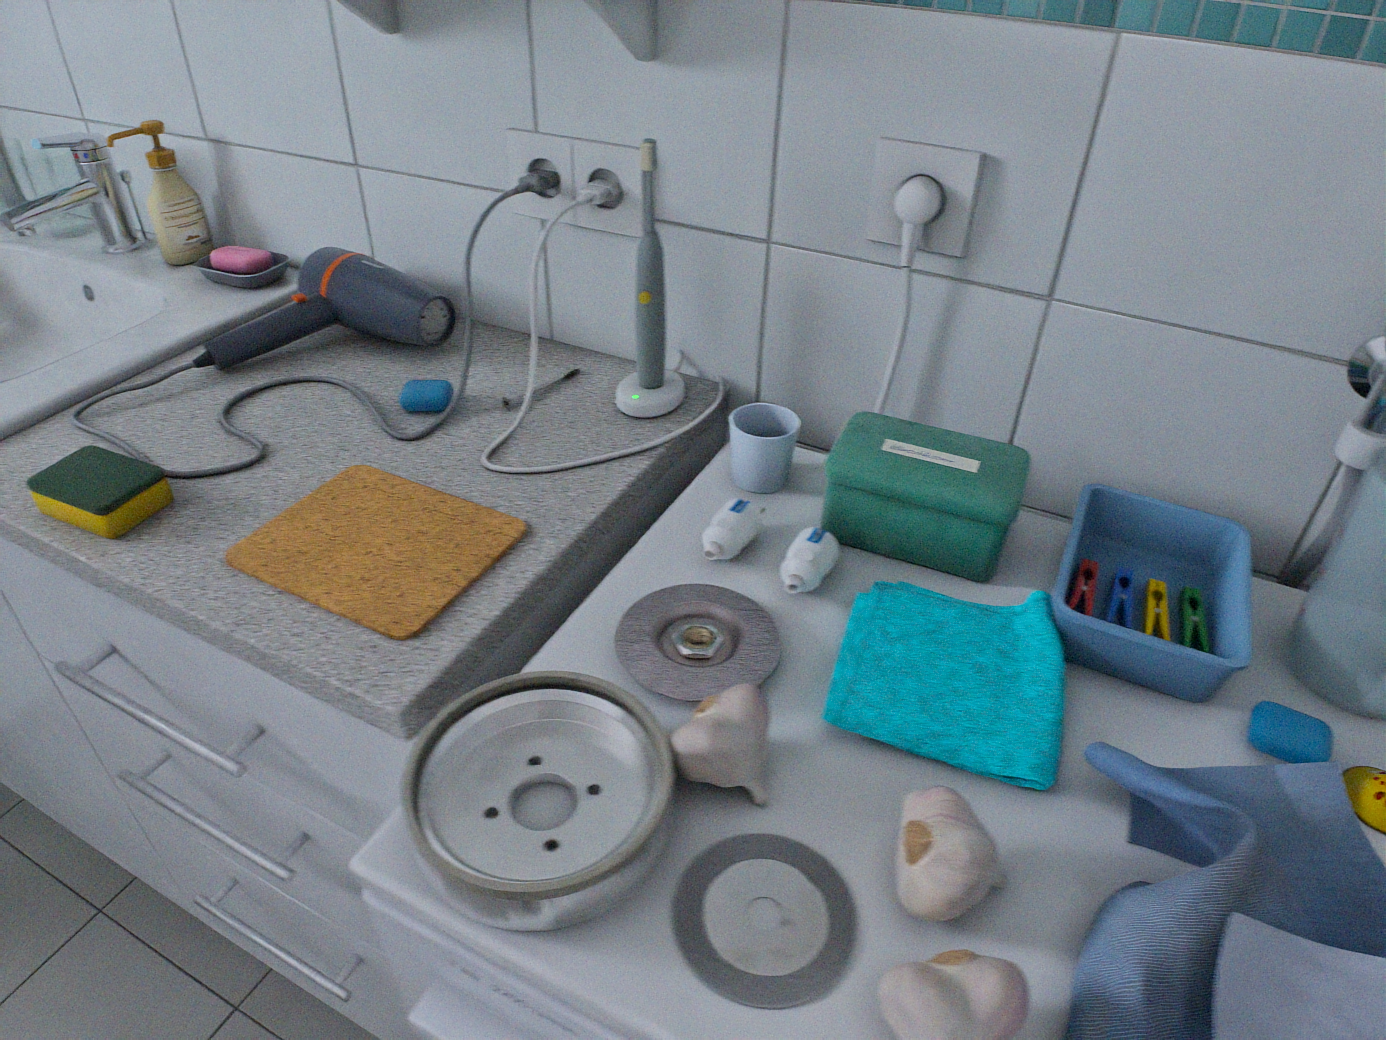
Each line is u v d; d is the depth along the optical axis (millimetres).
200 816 807
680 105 785
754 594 677
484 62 850
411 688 580
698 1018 427
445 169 940
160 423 837
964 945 459
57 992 1223
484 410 867
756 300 856
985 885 455
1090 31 616
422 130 926
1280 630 656
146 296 1092
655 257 790
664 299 821
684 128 795
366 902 503
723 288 865
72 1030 1183
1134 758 506
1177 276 675
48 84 1165
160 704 798
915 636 623
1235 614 607
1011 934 464
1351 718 587
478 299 1018
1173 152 632
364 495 742
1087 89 636
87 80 1124
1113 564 711
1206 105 607
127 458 731
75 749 1036
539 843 491
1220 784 540
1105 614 663
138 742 895
